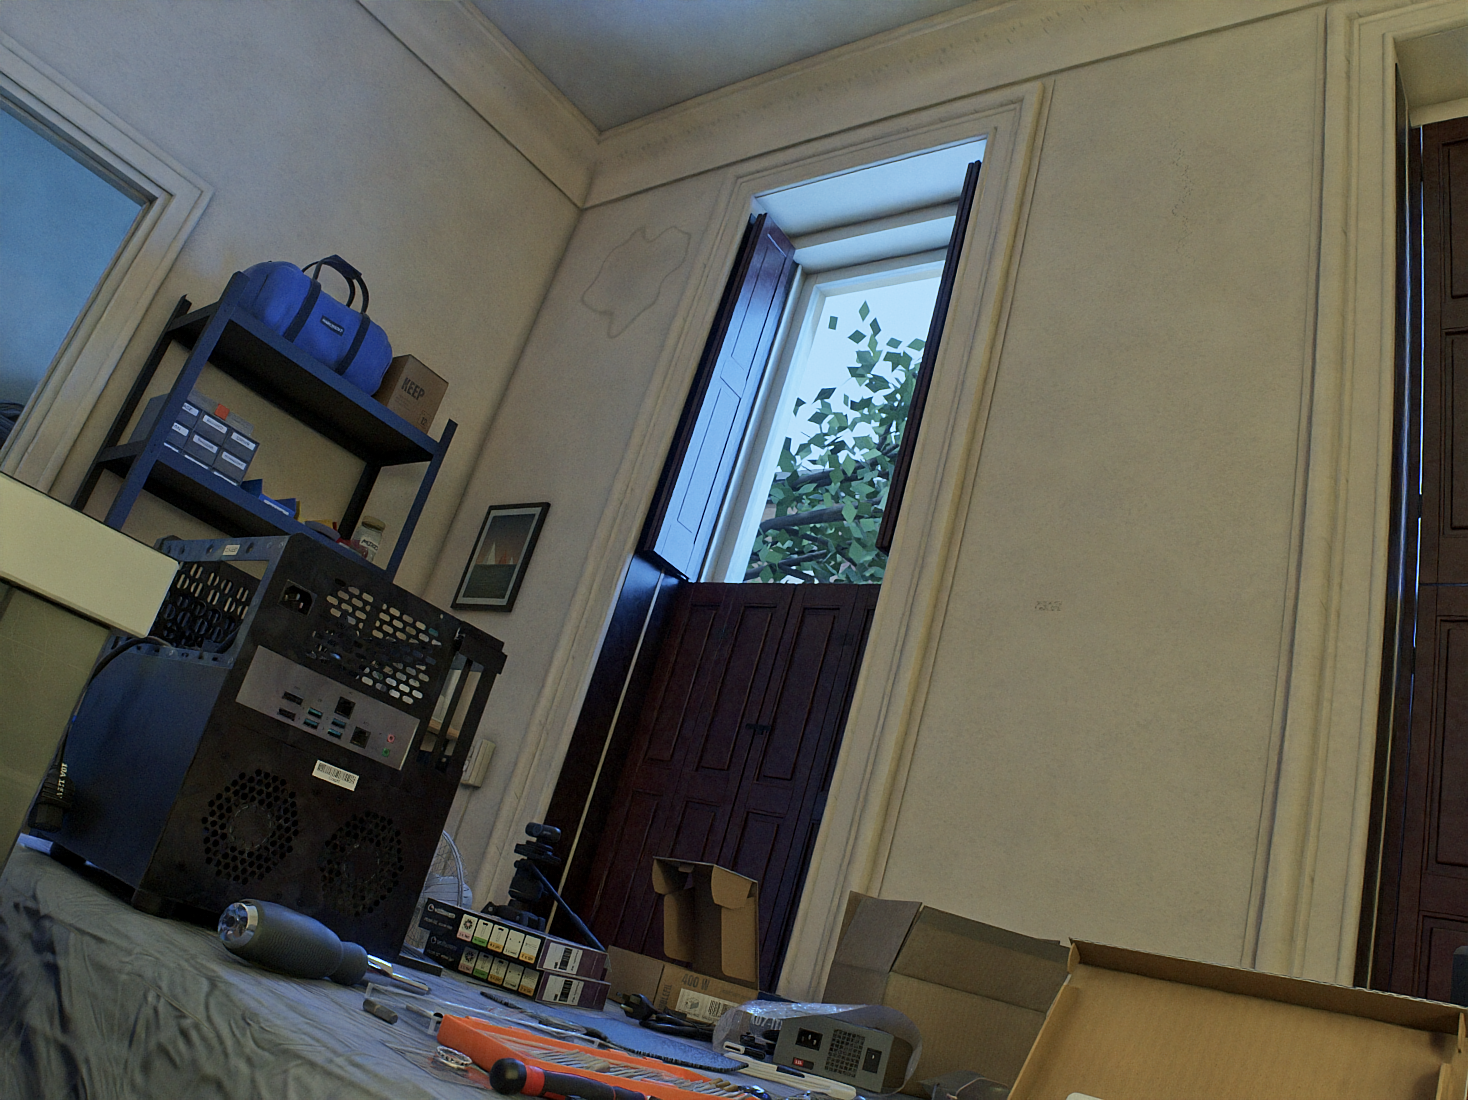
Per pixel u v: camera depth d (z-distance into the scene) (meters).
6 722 0.374
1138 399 2.226
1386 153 2.097
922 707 2.196
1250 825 1.717
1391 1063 0.537
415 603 0.898
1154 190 2.452
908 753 2.165
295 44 3.142
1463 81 2.251
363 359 2.973
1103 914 1.795
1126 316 2.340
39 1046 0.639
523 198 3.828
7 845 0.372
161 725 0.800
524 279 3.829
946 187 3.103
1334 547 1.820
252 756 0.783
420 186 3.494
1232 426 2.067
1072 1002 0.659
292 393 3.062
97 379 2.690
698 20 3.286
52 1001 0.654
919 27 3.051
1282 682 1.785
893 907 1.431
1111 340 2.336
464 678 0.934
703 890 1.620
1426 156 2.281
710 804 2.668
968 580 2.278
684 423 3.120
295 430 3.150
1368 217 2.069
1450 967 1.611
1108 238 2.470
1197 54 2.564
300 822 0.811
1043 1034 0.630
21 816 0.376
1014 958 1.337
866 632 2.639
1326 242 2.076
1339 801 1.639
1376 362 1.928
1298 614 1.794
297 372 2.910
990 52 2.972
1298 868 1.622
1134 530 2.097
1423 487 1.978
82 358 2.664
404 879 0.880
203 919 0.828
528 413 3.598
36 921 0.720
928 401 2.546
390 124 3.405
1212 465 2.056
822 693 2.621
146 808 0.756
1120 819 1.854
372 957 0.753
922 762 2.144
